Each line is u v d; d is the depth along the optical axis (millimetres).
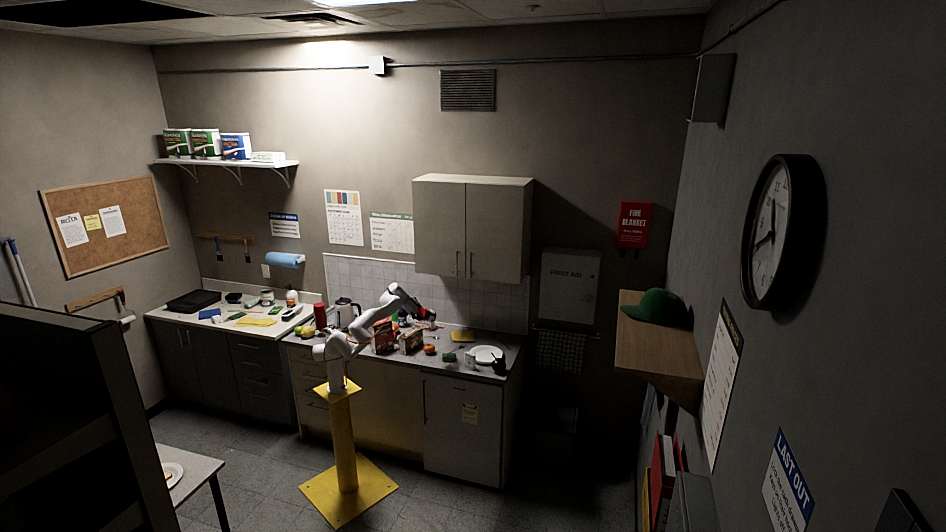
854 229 649
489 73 2844
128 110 3479
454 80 2927
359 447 3593
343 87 3190
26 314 1174
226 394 3809
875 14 661
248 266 4023
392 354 3128
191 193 3951
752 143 1230
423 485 3235
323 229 3641
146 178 3654
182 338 3748
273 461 3459
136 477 1218
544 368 3427
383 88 3101
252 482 3268
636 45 2559
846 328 640
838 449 624
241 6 2182
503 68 2819
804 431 731
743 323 1123
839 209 700
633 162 2763
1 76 2760
